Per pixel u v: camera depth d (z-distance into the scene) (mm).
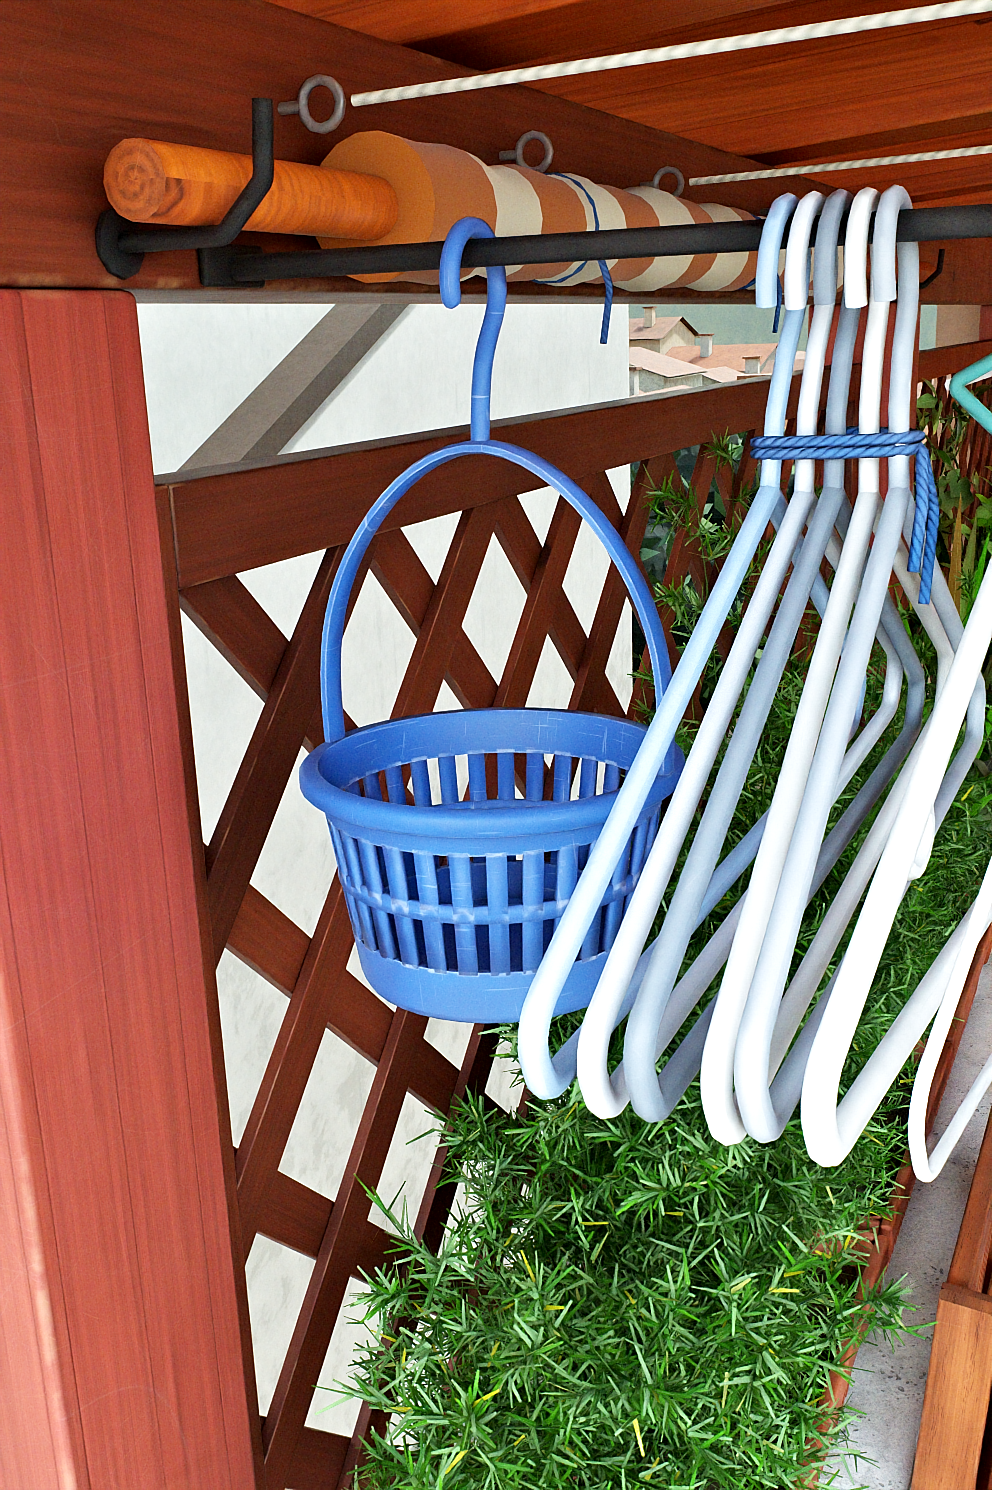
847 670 405
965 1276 1121
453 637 870
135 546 518
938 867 1274
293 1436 777
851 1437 1202
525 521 972
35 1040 492
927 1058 312
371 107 637
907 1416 1222
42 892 489
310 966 757
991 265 2572
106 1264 538
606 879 375
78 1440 531
